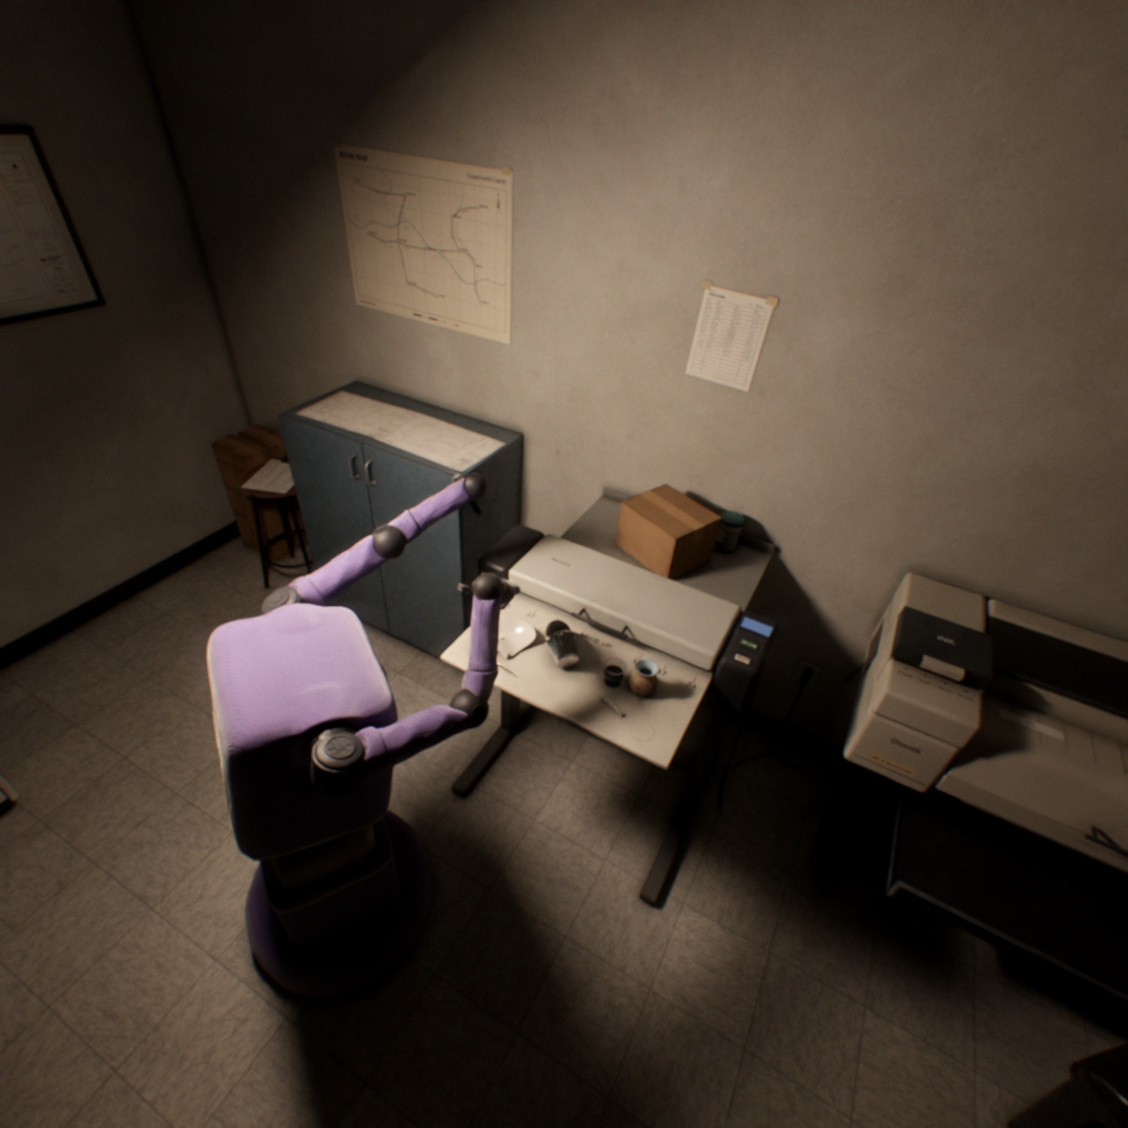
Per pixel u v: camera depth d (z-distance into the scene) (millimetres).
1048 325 1539
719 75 1586
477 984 1935
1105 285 1454
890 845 2383
